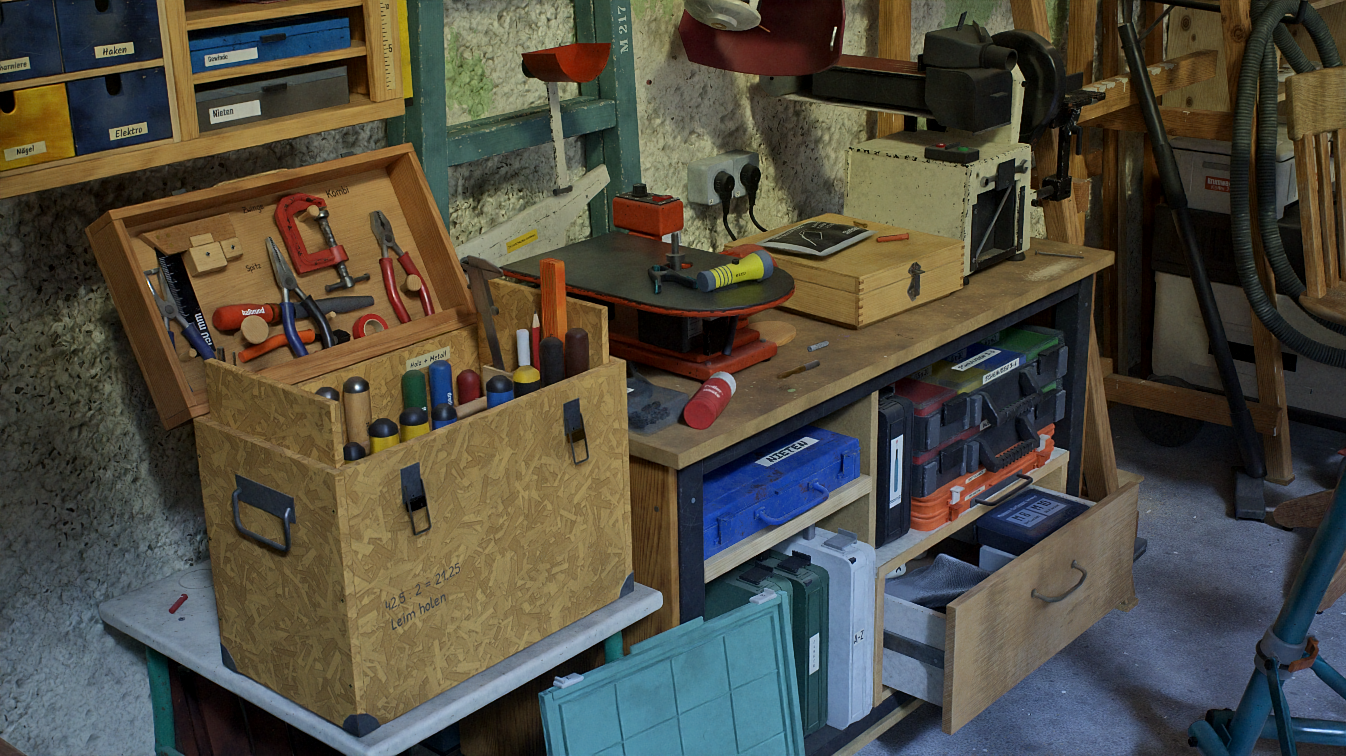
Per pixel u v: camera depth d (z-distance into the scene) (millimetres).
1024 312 2681
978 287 2653
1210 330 3559
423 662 1822
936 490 2615
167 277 1903
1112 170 3949
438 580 1813
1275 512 3452
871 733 2576
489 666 1904
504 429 1842
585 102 2553
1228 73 3506
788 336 2419
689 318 2250
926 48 2642
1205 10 3726
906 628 2540
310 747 2290
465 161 2363
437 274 2143
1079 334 2842
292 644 1813
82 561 2126
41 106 1743
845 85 2782
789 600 2398
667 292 2162
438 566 1809
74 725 2167
